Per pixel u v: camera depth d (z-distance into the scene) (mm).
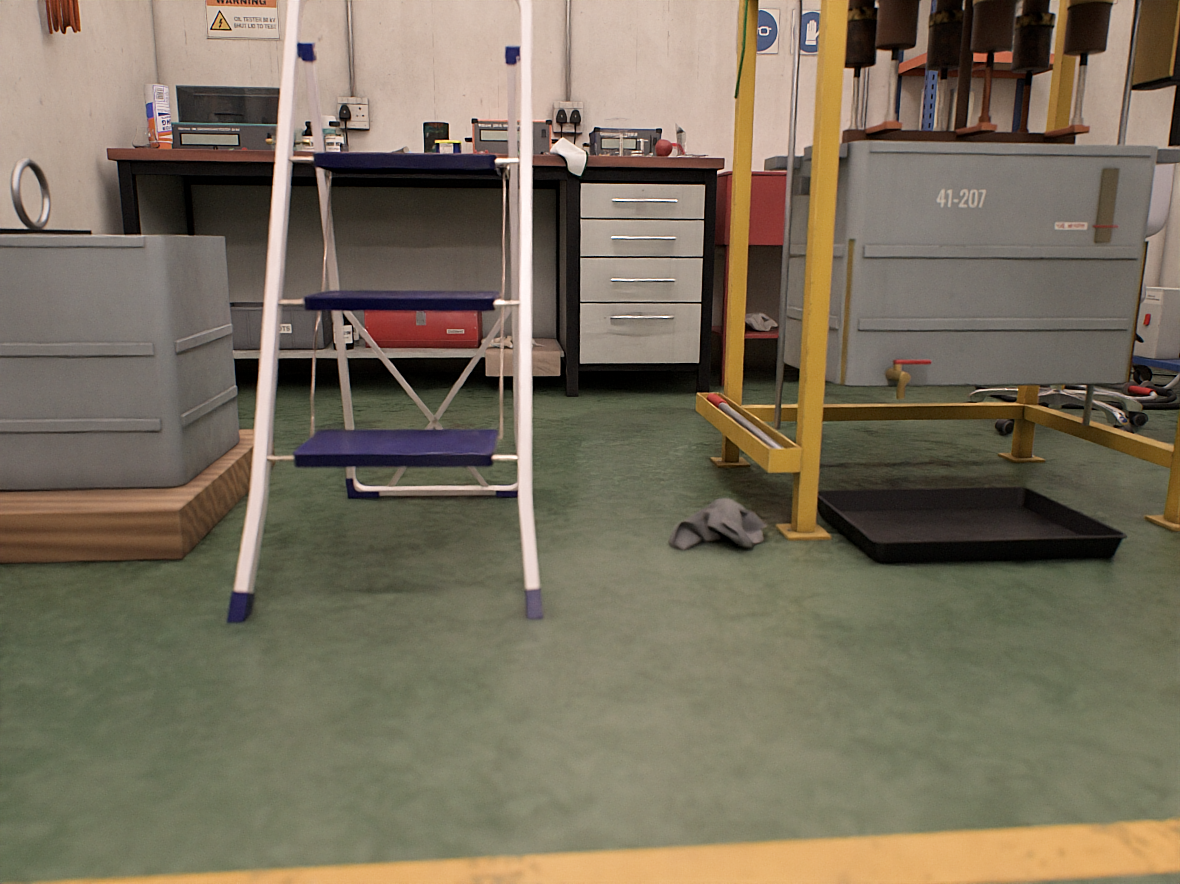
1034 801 1014
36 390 1807
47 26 2921
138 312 1794
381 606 1539
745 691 1257
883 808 999
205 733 1141
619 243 3480
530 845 934
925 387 3906
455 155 1680
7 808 989
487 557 1780
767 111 4147
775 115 4154
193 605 1537
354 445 1595
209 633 1429
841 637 1431
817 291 1812
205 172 3309
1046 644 1411
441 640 1410
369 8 3901
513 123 1814
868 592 1615
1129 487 2324
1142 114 4311
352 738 1132
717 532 1861
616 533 1931
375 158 1677
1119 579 1687
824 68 1723
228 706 1207
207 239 2059
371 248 4050
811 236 1802
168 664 1325
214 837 943
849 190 1897
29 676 1285
